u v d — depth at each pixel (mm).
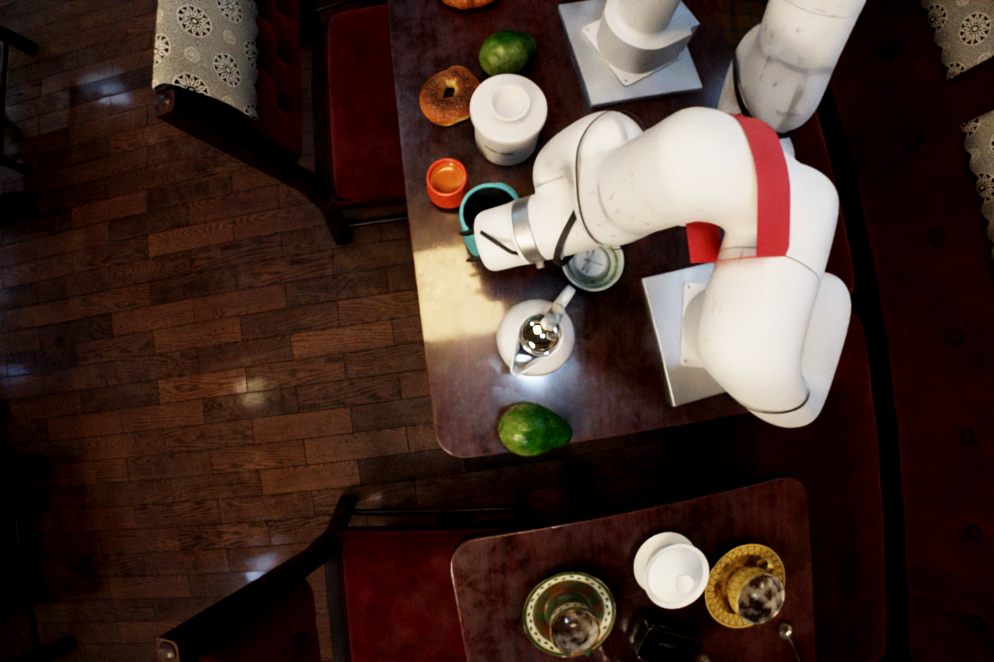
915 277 847
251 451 1350
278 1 847
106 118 1401
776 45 382
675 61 762
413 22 774
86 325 1359
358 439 1360
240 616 669
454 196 701
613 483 1368
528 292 750
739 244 334
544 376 743
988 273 701
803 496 740
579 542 728
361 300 1384
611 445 1374
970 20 643
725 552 732
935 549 837
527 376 742
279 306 1377
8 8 1421
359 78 1003
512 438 666
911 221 838
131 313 1365
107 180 1389
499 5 780
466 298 747
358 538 995
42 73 1407
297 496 1345
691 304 719
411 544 976
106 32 1421
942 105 728
